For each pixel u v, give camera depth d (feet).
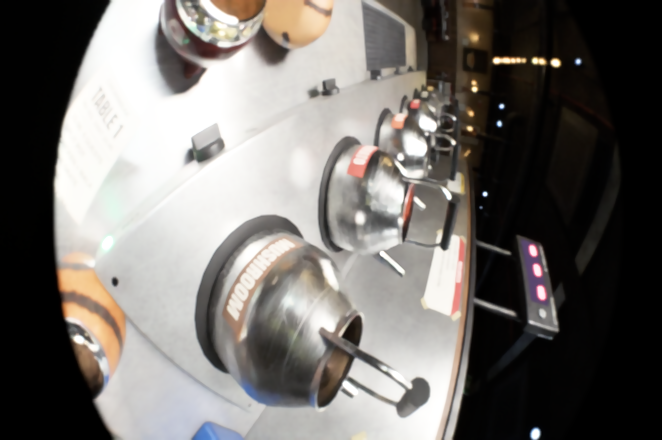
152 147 0.445
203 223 0.500
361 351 0.420
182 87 0.486
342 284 0.652
